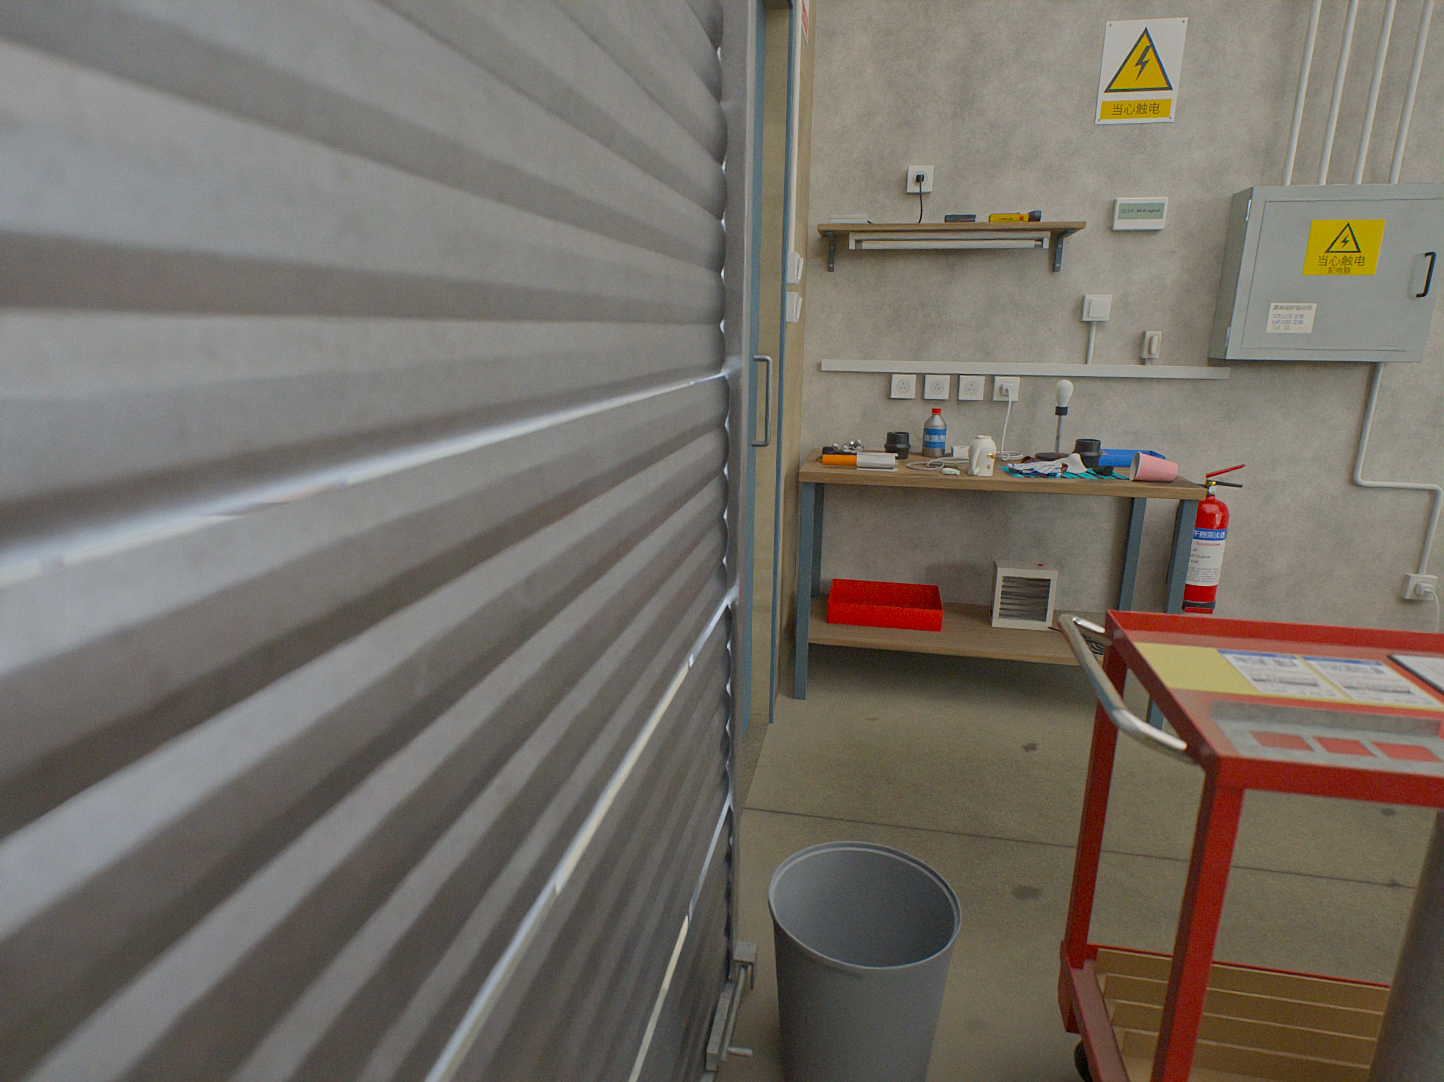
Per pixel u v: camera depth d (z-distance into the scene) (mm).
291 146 363
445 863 514
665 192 950
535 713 635
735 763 1467
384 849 442
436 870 505
